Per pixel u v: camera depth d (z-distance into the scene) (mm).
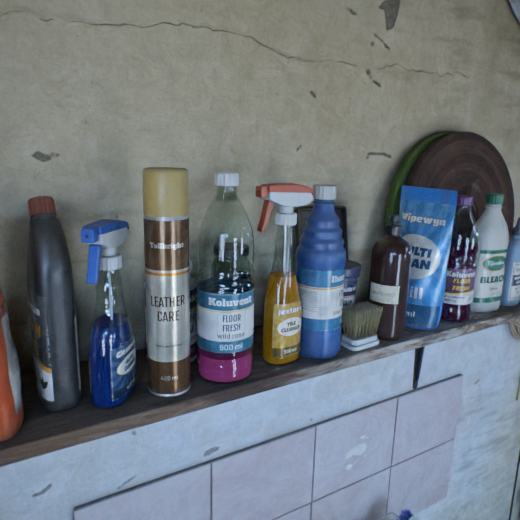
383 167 1048
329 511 1182
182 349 679
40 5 653
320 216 779
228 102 827
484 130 1200
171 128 785
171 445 915
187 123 797
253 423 1010
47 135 692
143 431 877
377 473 1252
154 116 766
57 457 803
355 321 843
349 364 834
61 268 604
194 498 957
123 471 873
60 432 596
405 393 1251
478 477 1552
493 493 1628
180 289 656
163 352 668
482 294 1060
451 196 908
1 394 555
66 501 828
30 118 676
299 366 789
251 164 876
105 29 702
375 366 1175
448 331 964
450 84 1102
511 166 1290
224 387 716
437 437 1361
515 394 1563
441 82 1085
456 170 1089
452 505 1505
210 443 963
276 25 843
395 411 1235
